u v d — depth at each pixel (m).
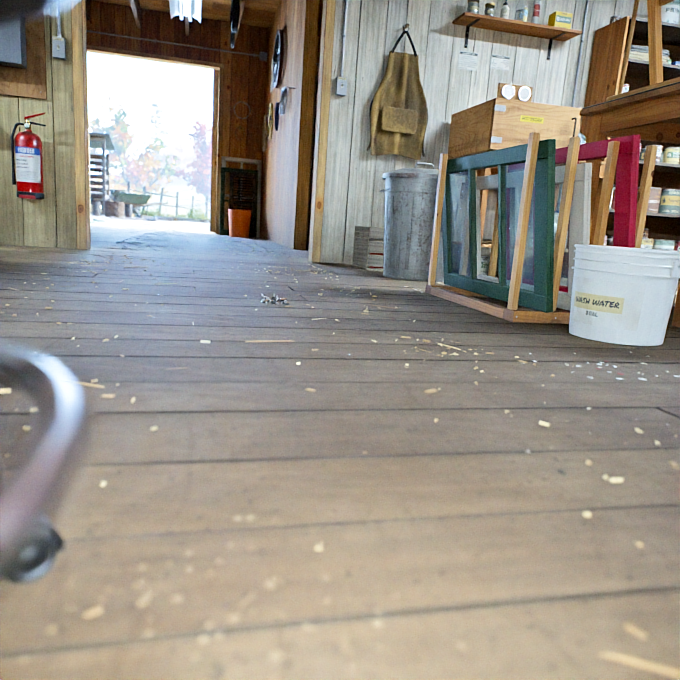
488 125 3.731
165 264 3.292
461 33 4.227
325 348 1.403
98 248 4.154
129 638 0.416
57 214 3.845
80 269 2.731
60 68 3.686
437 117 4.307
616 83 4.201
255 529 0.573
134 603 0.452
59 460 0.164
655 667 0.421
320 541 0.556
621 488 0.727
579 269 1.799
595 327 1.771
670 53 4.614
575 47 4.449
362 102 4.159
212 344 1.361
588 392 1.170
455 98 4.311
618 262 1.701
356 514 0.613
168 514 0.587
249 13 7.722
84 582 0.473
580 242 2.021
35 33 3.603
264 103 8.458
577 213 2.019
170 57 8.041
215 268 3.272
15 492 0.142
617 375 1.341
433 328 1.793
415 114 4.198
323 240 4.290
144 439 0.775
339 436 0.834
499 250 2.278
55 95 3.709
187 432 0.810
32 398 0.237
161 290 2.212
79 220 3.867
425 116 4.224
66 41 3.665
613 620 0.474
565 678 0.409
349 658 0.412
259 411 0.921
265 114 8.472
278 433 0.830
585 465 0.792
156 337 1.394
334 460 0.748
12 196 3.764
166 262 3.430
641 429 0.964
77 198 3.839
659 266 1.675
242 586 0.481
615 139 2.033
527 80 4.412
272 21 7.885
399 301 2.390
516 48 4.345
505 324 1.973
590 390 1.187
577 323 1.829
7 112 3.667
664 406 1.108
